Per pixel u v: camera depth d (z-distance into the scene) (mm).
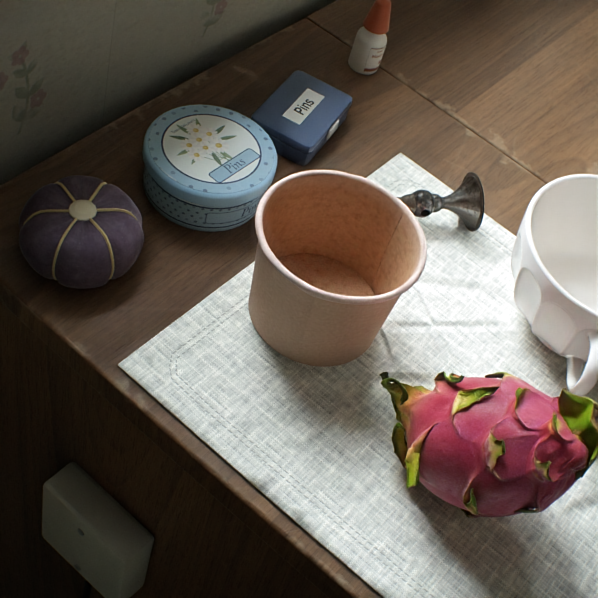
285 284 536
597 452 466
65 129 675
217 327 584
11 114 616
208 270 611
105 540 638
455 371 602
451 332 621
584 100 818
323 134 686
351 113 736
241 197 609
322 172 578
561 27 885
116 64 674
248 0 757
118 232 566
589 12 915
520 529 542
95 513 647
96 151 654
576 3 920
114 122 676
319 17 806
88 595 755
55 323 562
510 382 507
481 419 490
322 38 788
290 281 525
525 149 756
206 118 643
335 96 713
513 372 612
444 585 511
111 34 647
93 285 568
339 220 605
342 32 800
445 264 657
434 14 848
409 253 574
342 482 537
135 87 711
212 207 612
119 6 634
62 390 624
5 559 913
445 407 511
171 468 581
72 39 617
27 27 575
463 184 668
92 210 569
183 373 558
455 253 666
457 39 831
